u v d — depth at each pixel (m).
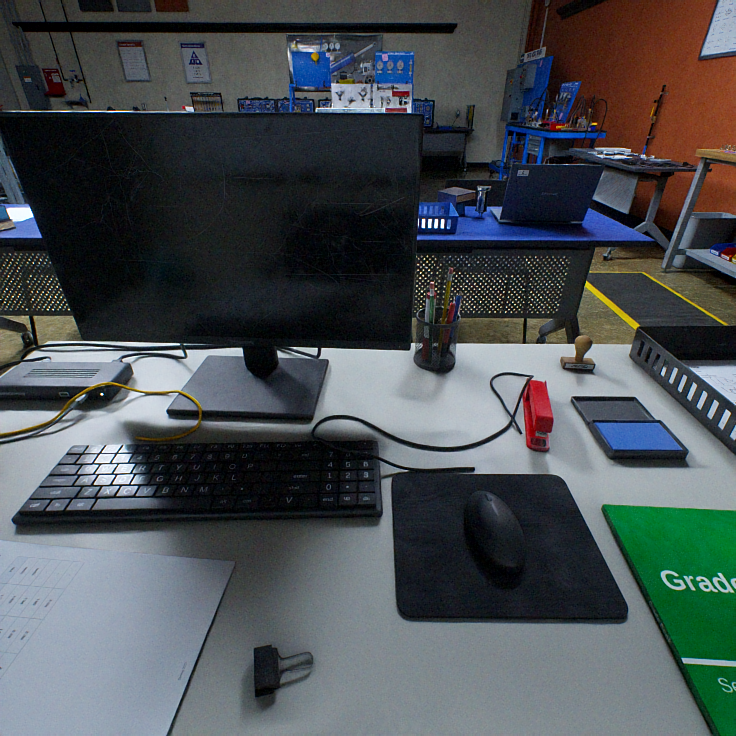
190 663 0.383
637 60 4.822
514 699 0.363
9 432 0.647
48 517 0.506
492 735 0.342
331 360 0.841
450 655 0.392
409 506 0.532
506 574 0.455
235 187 0.564
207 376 0.769
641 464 0.601
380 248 0.595
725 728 0.339
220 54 8.281
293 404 0.698
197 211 0.583
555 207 1.697
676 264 3.615
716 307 2.911
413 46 8.198
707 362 0.829
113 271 0.636
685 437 0.650
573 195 1.655
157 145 0.543
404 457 0.611
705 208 3.821
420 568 0.461
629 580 0.454
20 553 0.476
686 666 0.377
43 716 0.350
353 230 0.584
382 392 0.749
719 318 2.761
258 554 0.479
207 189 0.567
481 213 1.842
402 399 0.731
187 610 0.424
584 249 1.719
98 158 0.555
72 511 0.508
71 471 0.561
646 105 4.658
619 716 0.353
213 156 0.546
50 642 0.398
